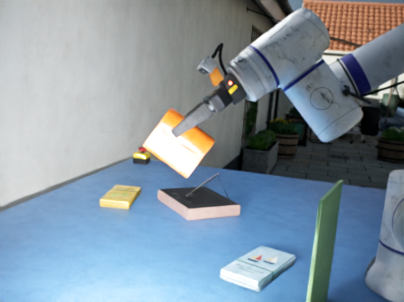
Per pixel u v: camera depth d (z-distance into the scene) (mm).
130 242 1269
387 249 1073
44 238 1247
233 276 1064
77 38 1951
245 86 881
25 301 916
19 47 1598
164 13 2895
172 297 981
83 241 1249
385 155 8362
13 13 1548
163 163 2379
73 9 1895
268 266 1121
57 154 1909
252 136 6611
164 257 1187
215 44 4235
